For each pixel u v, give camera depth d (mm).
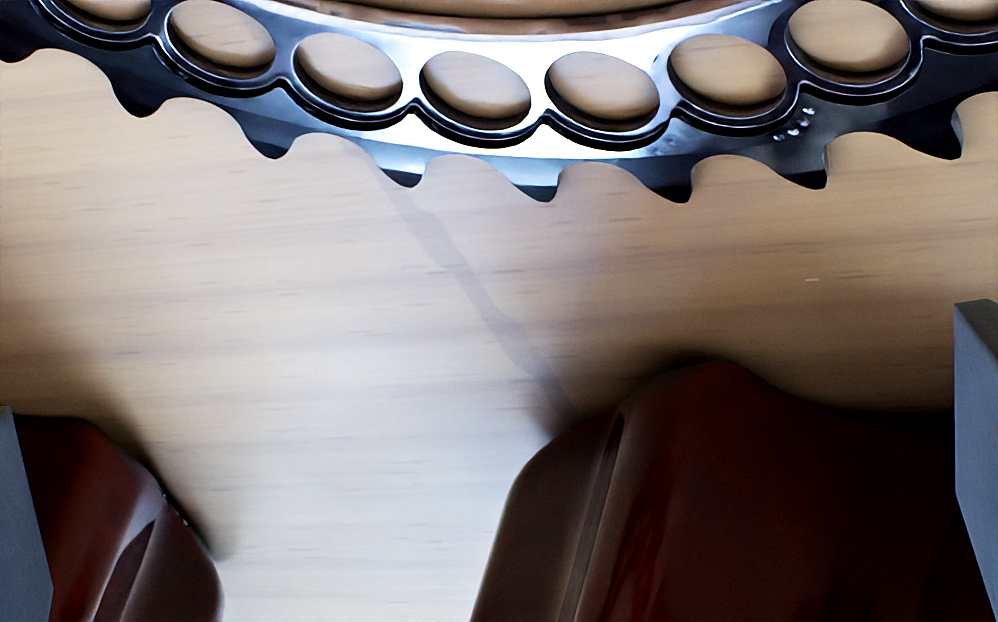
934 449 251
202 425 292
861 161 230
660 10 220
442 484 289
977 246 235
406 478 290
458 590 306
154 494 298
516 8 226
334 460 291
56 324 283
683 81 228
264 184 254
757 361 257
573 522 259
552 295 257
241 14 236
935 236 235
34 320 284
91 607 283
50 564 282
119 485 290
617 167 239
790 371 257
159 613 299
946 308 243
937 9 213
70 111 253
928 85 216
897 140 227
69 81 249
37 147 259
